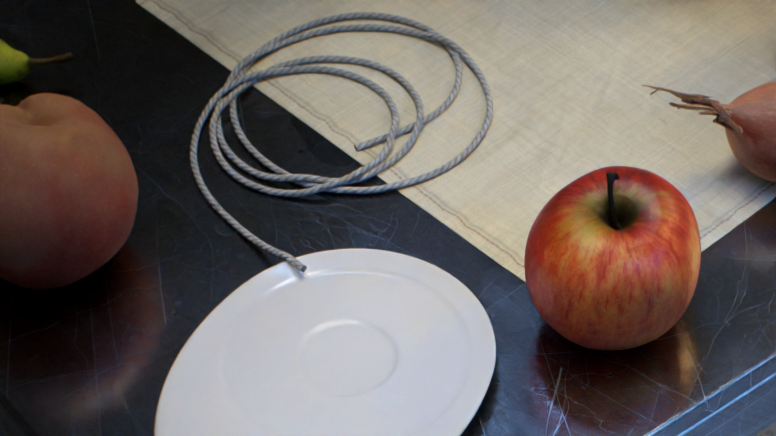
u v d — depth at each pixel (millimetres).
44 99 895
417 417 862
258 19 1038
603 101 998
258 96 1001
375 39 1028
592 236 850
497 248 934
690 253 865
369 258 918
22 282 892
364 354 886
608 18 1039
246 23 1036
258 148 978
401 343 888
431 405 866
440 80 1008
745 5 1046
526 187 960
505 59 1018
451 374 877
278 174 966
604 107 995
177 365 875
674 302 866
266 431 857
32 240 871
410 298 905
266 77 1009
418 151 975
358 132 983
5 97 1002
